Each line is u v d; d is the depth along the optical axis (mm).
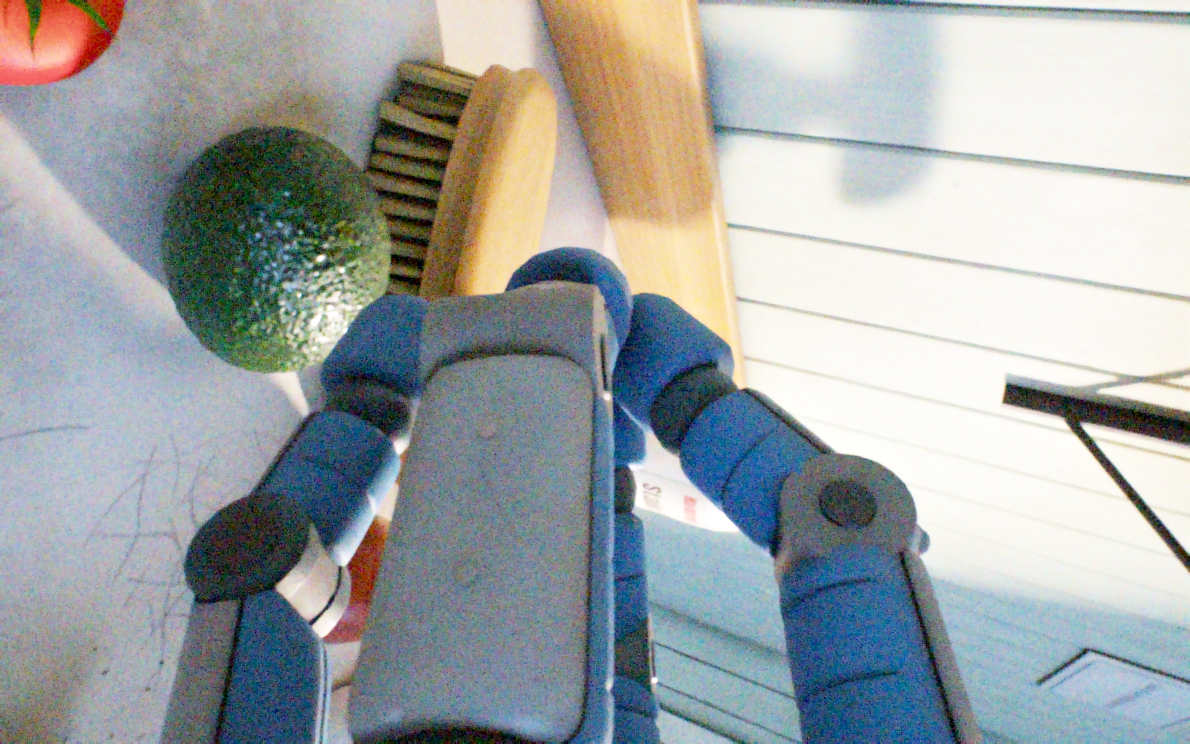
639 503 535
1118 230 419
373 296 249
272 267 218
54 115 221
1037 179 413
